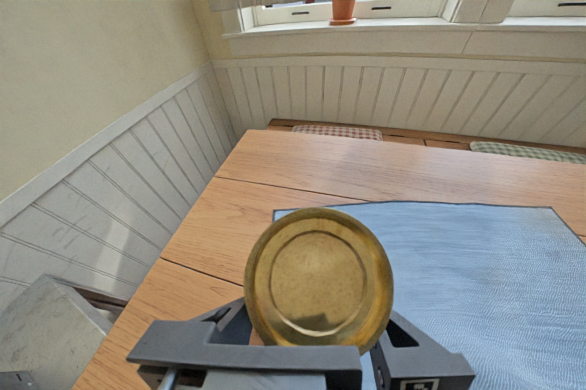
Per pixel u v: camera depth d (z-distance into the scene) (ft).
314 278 0.281
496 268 0.691
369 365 0.559
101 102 1.679
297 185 1.077
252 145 1.363
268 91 3.100
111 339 0.666
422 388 0.227
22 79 1.196
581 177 0.919
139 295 0.765
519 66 1.936
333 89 2.790
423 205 0.907
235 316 0.309
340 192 1.017
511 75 2.032
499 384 0.391
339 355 0.190
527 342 0.540
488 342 0.531
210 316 0.306
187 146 2.838
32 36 1.198
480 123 2.519
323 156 1.214
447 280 0.687
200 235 0.929
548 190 0.891
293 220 0.292
